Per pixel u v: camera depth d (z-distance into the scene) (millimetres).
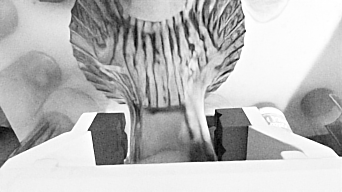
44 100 514
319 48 447
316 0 414
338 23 428
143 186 53
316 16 425
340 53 450
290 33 439
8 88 505
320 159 61
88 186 54
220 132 98
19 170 60
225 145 96
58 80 494
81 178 56
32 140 463
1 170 61
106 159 98
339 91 480
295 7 420
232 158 98
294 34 439
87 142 93
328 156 74
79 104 514
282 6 420
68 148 86
